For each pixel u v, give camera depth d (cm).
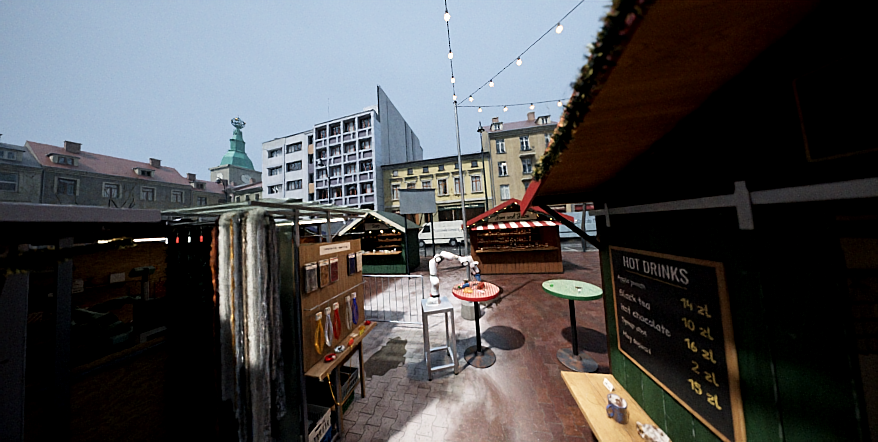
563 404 185.4
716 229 59.2
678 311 71.9
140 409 141.9
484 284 277.9
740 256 53.9
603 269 117.5
